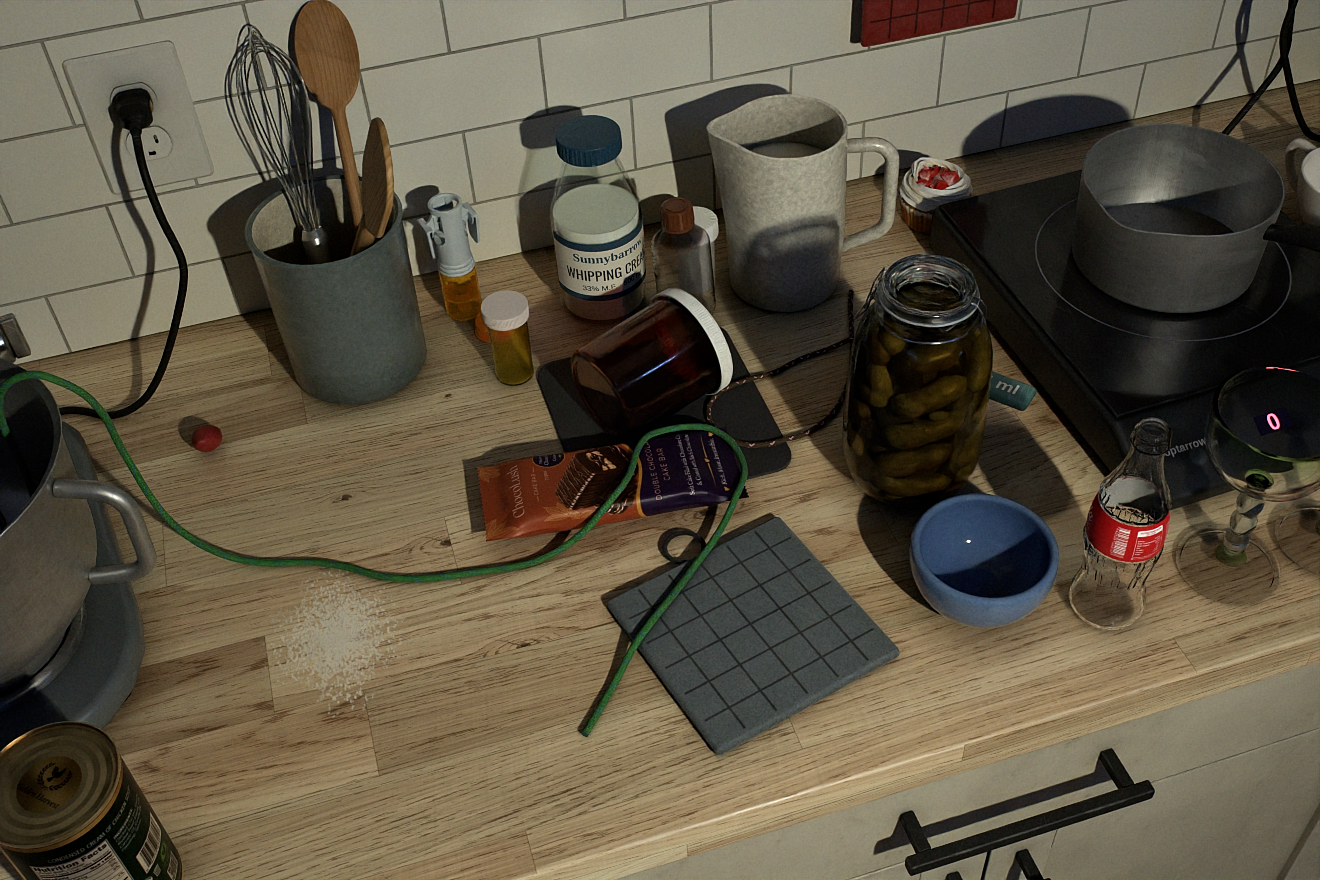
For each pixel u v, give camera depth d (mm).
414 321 1145
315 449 1120
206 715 942
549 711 933
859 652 945
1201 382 1047
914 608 981
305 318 1084
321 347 1104
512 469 1058
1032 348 1114
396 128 1164
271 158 1148
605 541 1037
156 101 1079
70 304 1184
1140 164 1173
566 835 867
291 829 878
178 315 1108
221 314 1237
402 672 961
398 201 1097
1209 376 1051
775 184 1115
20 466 939
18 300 1167
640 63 1191
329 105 1092
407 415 1143
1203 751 1072
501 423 1131
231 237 1187
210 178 1144
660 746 910
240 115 1114
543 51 1156
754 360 1172
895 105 1303
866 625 961
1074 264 1153
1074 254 1147
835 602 976
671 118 1239
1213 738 1062
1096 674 935
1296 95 1306
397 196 1104
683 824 869
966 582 986
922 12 1205
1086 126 1391
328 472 1101
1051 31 1298
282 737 927
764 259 1170
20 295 1164
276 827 880
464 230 1169
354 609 1002
